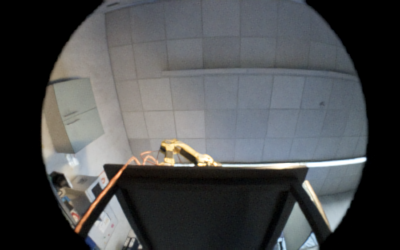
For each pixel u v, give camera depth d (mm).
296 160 3128
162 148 908
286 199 509
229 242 702
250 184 486
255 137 2947
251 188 489
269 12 2039
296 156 3085
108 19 2153
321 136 2862
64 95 1293
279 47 2249
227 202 572
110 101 2523
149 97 2710
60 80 1471
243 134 2929
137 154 3262
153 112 2829
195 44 2308
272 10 2021
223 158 3190
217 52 2344
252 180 504
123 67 2498
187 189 505
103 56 2262
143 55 2406
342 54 2165
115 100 2671
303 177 506
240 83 2530
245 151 3090
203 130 2936
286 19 2058
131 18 2157
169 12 2116
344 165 3143
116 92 2694
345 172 3235
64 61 1492
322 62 2279
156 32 2249
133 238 2525
